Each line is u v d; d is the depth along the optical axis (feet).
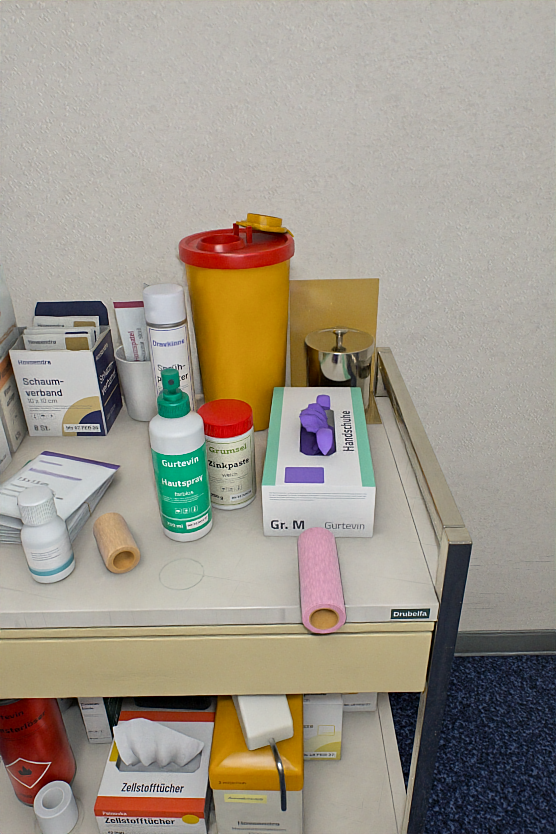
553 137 2.717
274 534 2.131
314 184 2.809
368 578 1.948
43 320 2.726
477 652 4.260
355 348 2.665
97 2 2.472
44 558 1.896
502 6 2.483
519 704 3.933
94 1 2.470
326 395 2.456
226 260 2.328
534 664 4.195
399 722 3.841
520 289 3.050
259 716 2.222
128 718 2.929
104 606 1.868
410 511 2.247
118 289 3.044
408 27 2.517
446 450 3.504
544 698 3.967
